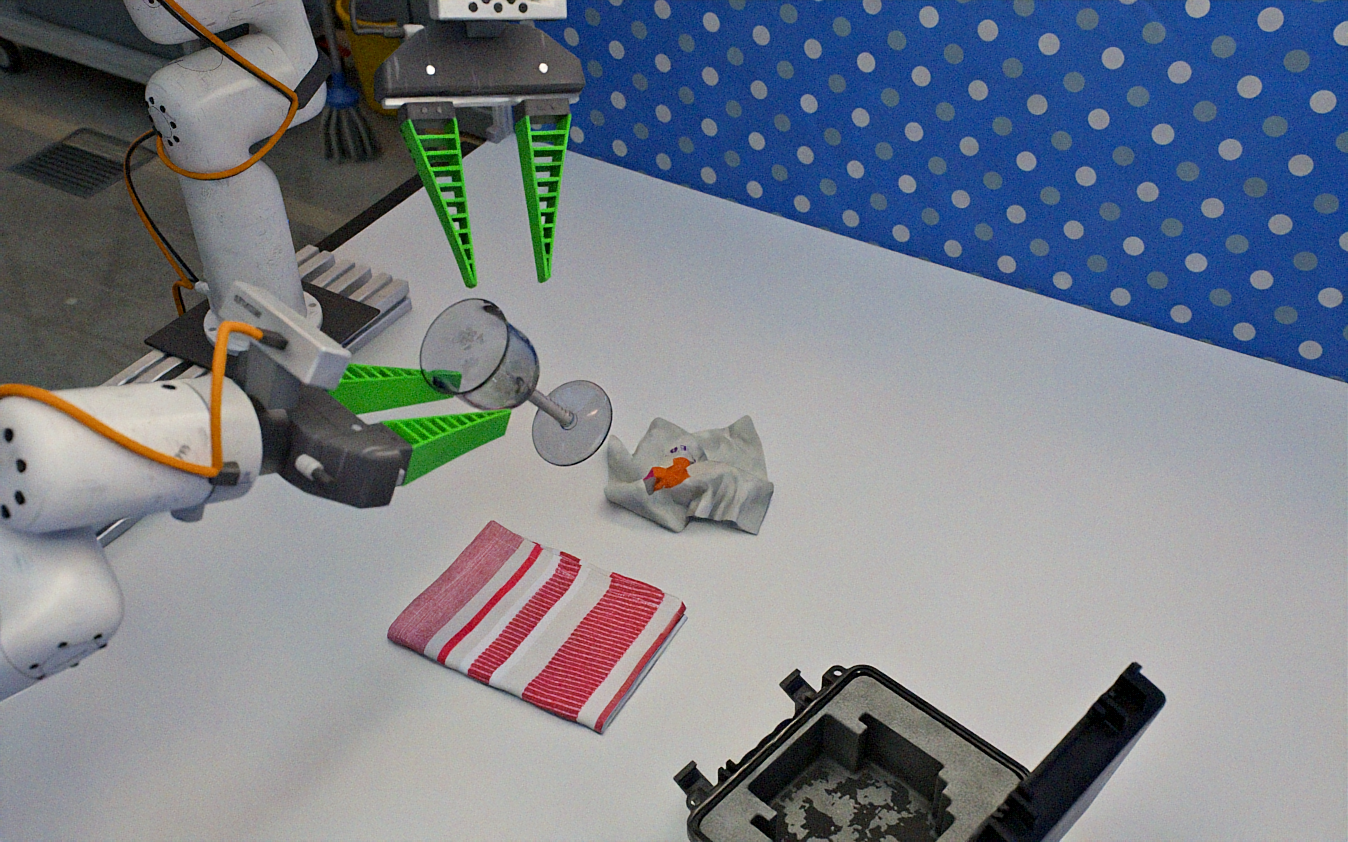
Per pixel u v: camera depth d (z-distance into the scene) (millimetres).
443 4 991
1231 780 1274
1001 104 1695
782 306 1793
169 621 1402
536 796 1253
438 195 1057
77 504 807
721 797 1165
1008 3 1624
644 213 1950
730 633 1391
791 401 1654
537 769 1273
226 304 910
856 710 1234
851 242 1900
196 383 877
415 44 1042
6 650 824
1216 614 1416
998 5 1631
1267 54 1522
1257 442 1605
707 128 1925
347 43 4252
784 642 1383
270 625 1398
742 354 1720
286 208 3596
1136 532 1499
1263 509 1526
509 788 1259
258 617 1405
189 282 1705
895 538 1489
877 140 1804
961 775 1186
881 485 1549
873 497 1535
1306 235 1608
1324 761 1291
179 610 1412
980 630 1397
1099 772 977
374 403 1026
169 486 845
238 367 951
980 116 1716
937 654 1374
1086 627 1401
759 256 1875
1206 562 1468
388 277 1762
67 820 1240
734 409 1643
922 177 1801
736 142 1914
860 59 1753
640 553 1471
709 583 1440
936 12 1672
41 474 789
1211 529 1503
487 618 1392
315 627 1396
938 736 1215
